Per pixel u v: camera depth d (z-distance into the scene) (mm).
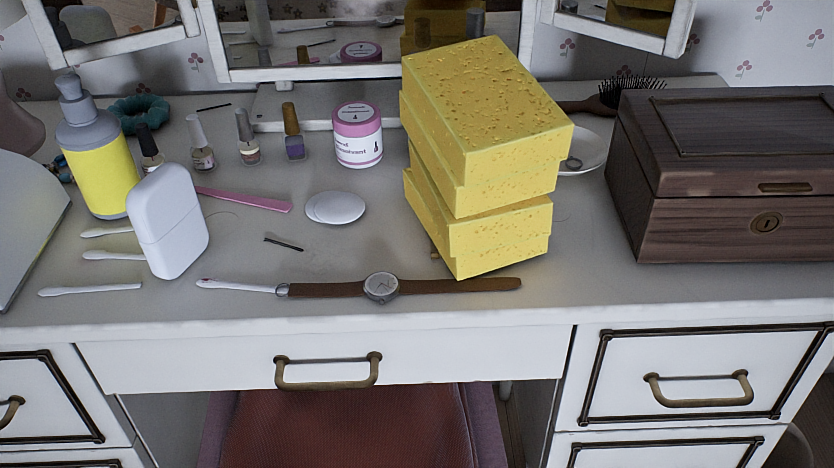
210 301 614
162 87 932
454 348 649
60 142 648
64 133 644
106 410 708
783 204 578
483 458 804
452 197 556
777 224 593
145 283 635
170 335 604
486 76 575
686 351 661
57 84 622
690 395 713
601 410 729
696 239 608
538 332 636
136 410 769
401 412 832
